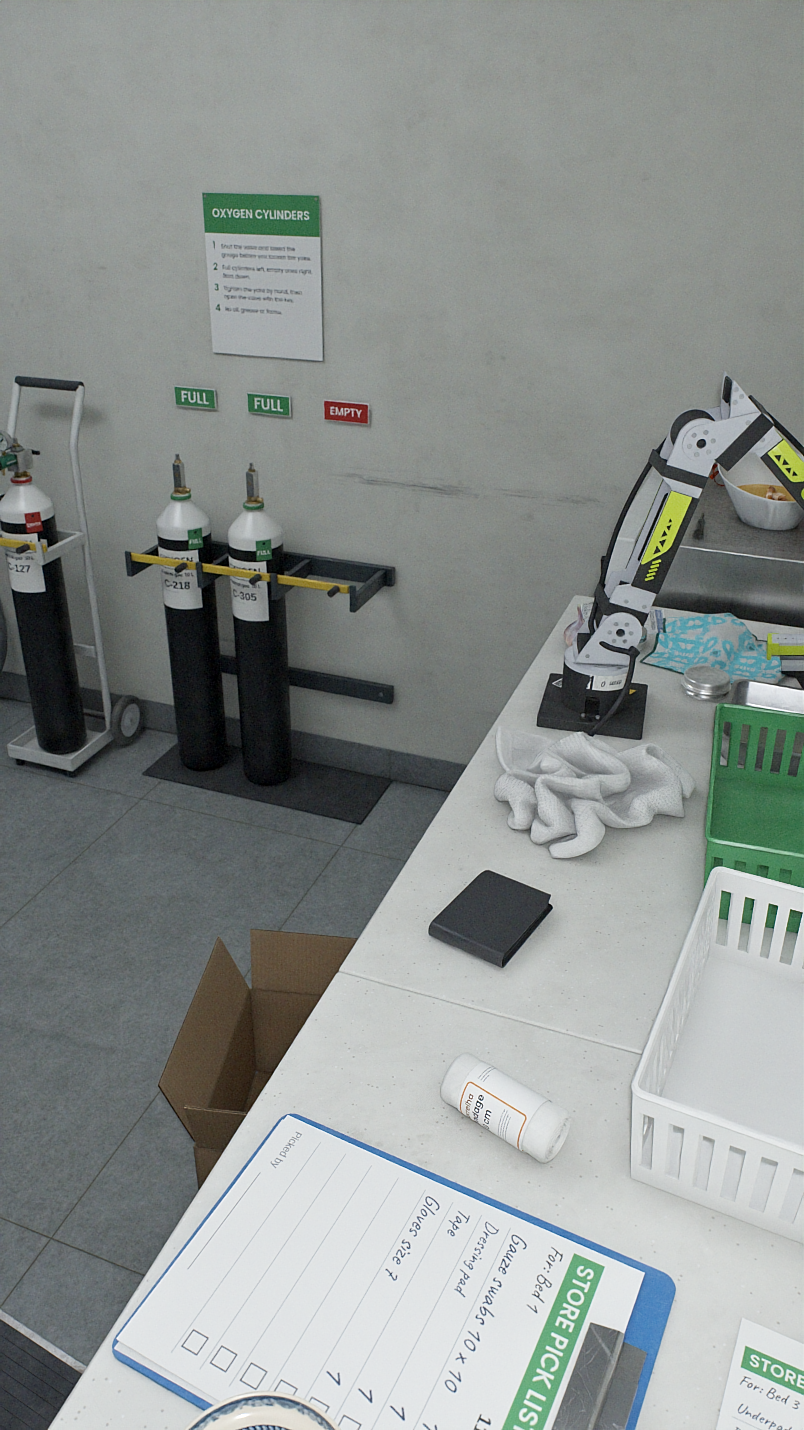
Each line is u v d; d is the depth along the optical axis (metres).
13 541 2.723
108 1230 1.762
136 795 2.937
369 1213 0.783
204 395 2.688
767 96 1.990
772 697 1.485
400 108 2.231
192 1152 1.901
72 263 2.667
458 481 2.555
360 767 3.037
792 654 1.470
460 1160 0.830
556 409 2.394
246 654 2.784
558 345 2.331
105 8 2.358
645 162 2.112
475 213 2.271
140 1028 2.166
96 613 2.962
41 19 2.420
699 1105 0.874
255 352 2.588
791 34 1.934
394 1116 0.867
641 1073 0.777
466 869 1.163
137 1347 0.692
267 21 2.249
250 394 2.640
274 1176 0.810
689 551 1.811
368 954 1.040
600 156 2.137
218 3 2.268
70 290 2.703
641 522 1.921
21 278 2.738
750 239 2.106
